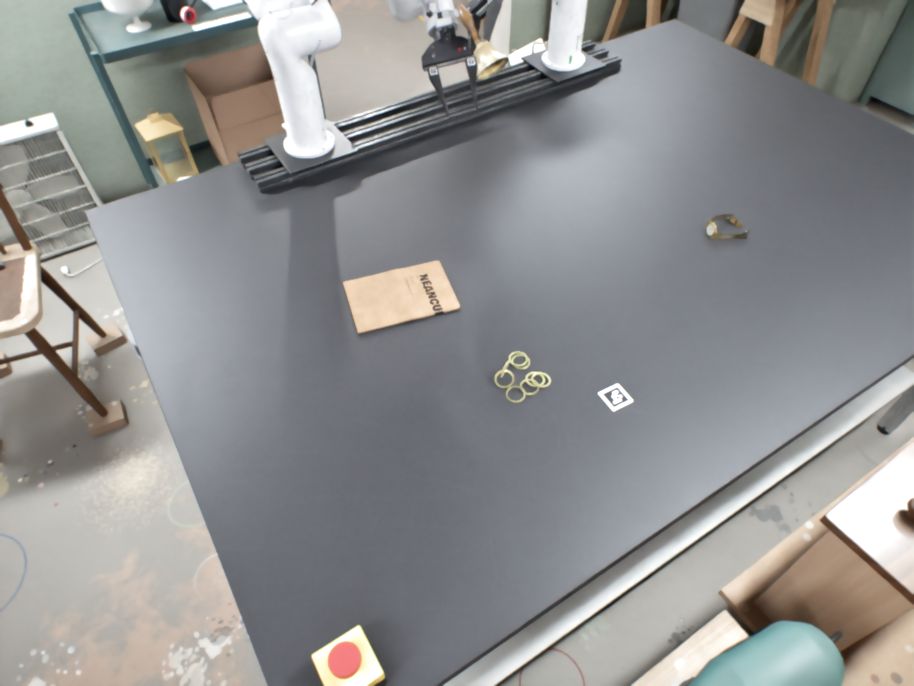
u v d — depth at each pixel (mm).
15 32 2292
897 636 1053
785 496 1887
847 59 3147
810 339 1182
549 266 1323
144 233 1410
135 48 2059
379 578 901
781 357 1155
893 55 3119
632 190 1491
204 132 2904
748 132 1647
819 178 1511
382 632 853
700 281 1287
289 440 1053
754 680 681
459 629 854
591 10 3692
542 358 1161
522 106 1749
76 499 1911
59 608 1702
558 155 1590
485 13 1475
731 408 1083
